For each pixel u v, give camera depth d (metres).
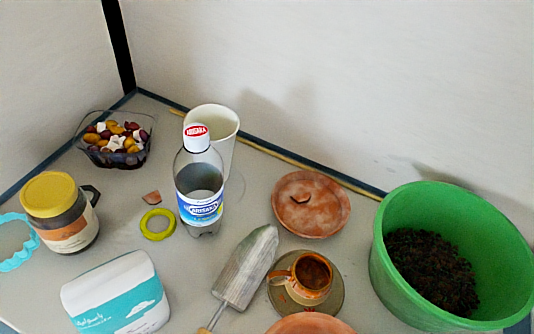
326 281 0.552
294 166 0.718
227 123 0.630
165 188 0.655
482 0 0.411
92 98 0.700
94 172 0.663
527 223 0.586
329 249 0.607
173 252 0.577
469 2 0.418
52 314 0.501
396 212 0.588
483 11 0.417
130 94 0.800
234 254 0.563
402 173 0.633
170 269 0.558
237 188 0.670
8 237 0.567
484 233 0.562
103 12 0.641
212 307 0.527
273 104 0.661
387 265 0.467
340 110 0.602
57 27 0.570
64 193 0.483
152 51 0.711
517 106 0.471
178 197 0.524
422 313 0.467
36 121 0.605
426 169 0.604
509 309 0.468
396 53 0.496
